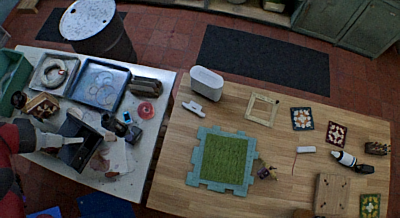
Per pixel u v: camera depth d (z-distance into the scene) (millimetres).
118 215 1632
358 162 1025
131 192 970
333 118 1109
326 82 2133
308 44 2296
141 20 2332
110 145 1041
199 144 1043
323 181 959
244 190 963
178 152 1026
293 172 1007
